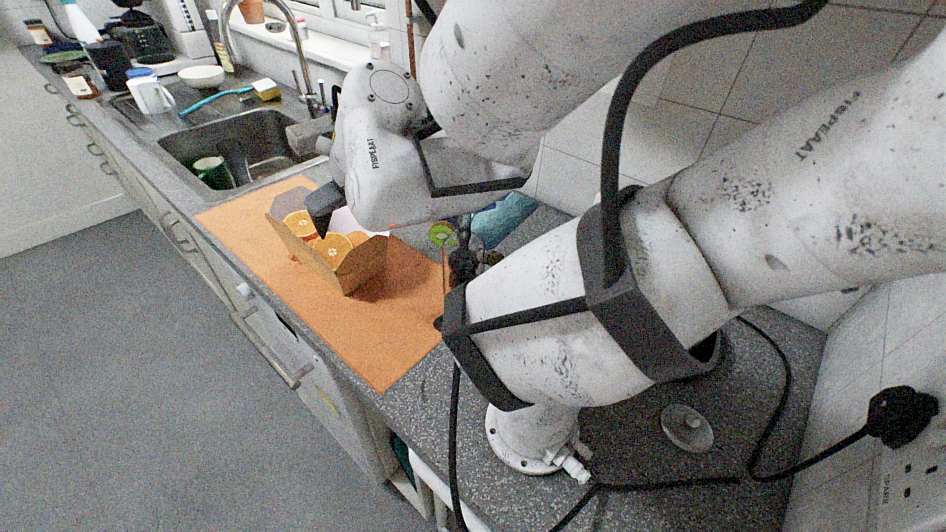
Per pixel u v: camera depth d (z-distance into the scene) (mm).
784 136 153
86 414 1446
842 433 439
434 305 678
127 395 1505
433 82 196
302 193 756
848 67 484
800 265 157
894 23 442
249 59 1578
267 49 1438
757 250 165
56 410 1454
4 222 2009
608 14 130
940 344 371
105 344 1674
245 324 900
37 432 1393
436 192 313
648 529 439
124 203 2341
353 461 1347
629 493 466
